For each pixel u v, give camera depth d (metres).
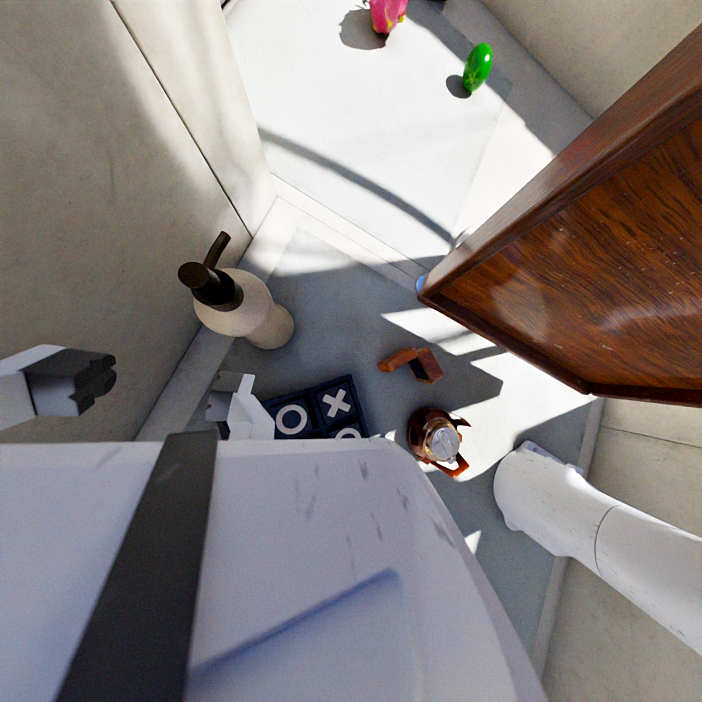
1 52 0.084
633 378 0.247
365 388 0.324
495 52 0.439
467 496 0.362
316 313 0.310
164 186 0.160
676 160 0.084
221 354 0.275
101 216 0.133
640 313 0.158
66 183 0.114
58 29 0.093
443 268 0.200
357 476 0.060
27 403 0.054
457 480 0.359
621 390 0.271
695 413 0.356
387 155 0.356
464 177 0.398
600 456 0.441
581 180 0.088
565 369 0.294
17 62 0.087
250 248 0.292
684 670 0.279
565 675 0.364
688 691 0.271
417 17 0.388
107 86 0.113
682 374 0.204
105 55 0.108
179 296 0.219
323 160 0.325
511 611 0.374
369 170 0.345
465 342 0.378
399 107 0.367
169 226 0.177
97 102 0.112
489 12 0.440
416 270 0.360
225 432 0.234
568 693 0.353
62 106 0.102
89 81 0.106
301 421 0.256
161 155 0.149
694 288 0.126
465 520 0.359
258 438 0.064
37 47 0.090
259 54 0.308
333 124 0.333
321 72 0.332
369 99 0.352
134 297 0.175
